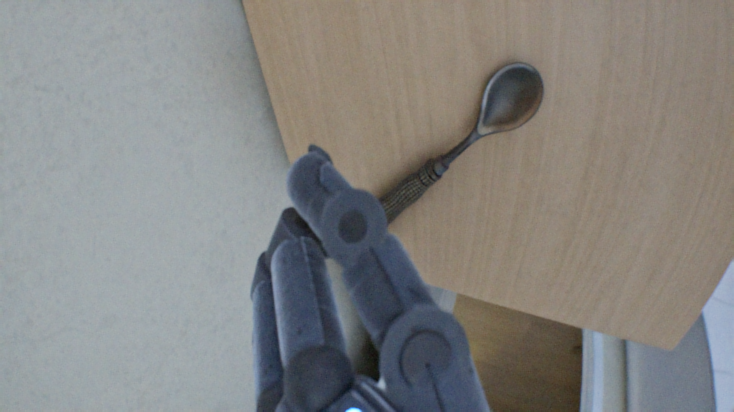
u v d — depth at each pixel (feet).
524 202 0.513
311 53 0.610
